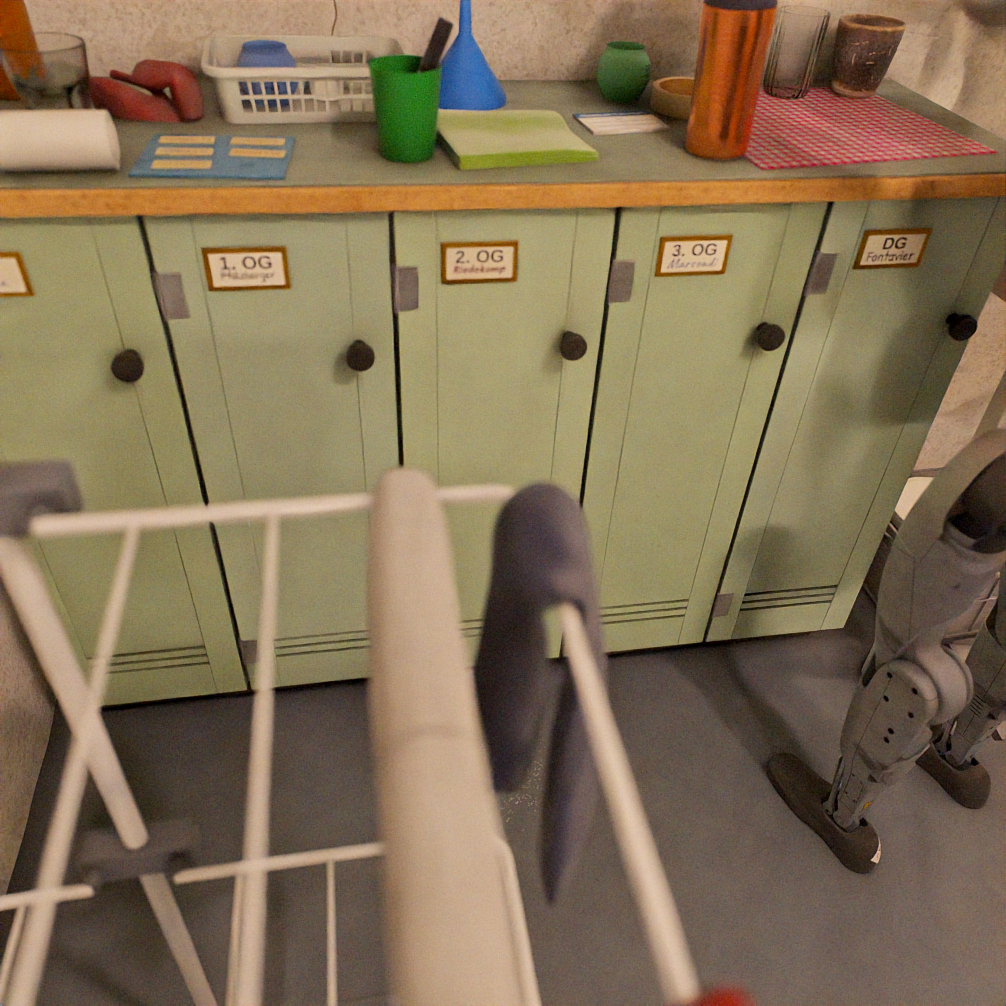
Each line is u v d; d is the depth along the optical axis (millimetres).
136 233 886
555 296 1011
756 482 1258
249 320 966
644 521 1271
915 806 1359
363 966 1140
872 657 1122
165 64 972
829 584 1437
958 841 1317
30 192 828
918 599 1007
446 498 499
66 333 941
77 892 696
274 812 1300
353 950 1154
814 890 1247
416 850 326
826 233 1019
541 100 1135
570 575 439
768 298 1062
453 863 321
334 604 1272
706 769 1391
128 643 1251
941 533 943
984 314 1614
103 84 976
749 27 891
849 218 1012
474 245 952
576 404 1115
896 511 1636
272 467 1098
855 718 1159
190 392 1011
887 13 1232
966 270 1086
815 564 1398
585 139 1020
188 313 948
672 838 1297
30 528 468
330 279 952
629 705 1480
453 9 1136
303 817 1296
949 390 1720
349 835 1277
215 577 1199
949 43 1278
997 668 1224
